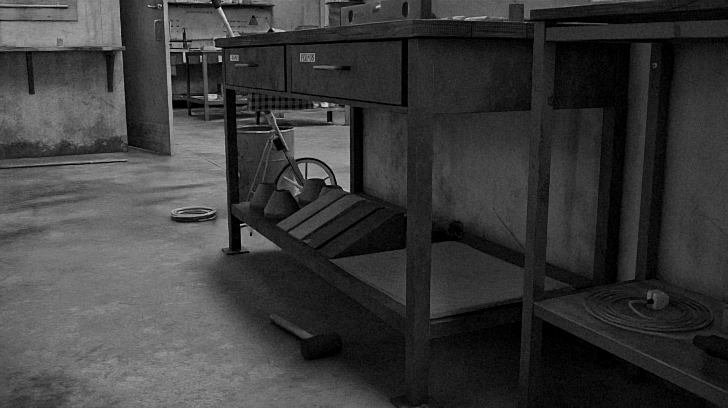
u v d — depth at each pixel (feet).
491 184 7.336
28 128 18.407
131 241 10.007
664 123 5.221
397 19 5.122
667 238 5.357
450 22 4.700
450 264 6.511
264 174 10.407
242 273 8.522
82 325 6.847
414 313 5.045
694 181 5.092
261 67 7.594
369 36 5.143
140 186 14.300
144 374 5.787
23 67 18.101
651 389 5.499
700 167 5.035
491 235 7.414
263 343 6.431
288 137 11.506
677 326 4.429
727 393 3.587
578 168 6.164
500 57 5.000
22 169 16.569
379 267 6.398
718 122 4.867
